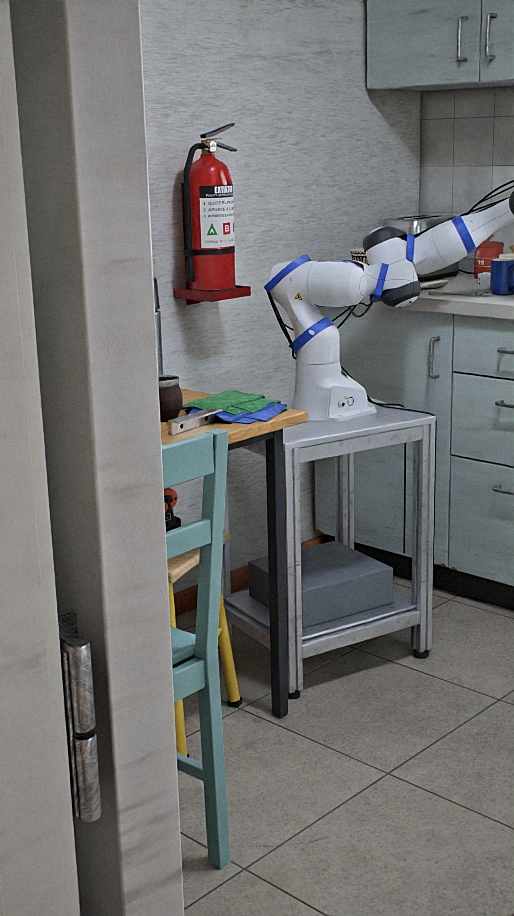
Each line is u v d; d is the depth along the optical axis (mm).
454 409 3240
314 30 3361
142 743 602
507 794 2395
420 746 2591
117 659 580
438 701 2795
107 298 535
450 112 3716
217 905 2069
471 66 3279
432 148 3792
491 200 3681
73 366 546
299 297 2793
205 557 2003
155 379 561
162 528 582
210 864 2187
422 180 3845
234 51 3144
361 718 2722
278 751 2584
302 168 3424
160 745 610
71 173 514
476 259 3580
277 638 2674
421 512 2910
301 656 2802
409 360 3312
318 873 2152
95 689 593
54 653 546
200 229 3021
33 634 529
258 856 2207
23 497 511
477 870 2150
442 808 2350
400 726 2681
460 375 3202
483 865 2164
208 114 3114
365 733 2653
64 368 554
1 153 473
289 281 2791
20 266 495
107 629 573
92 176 517
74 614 593
